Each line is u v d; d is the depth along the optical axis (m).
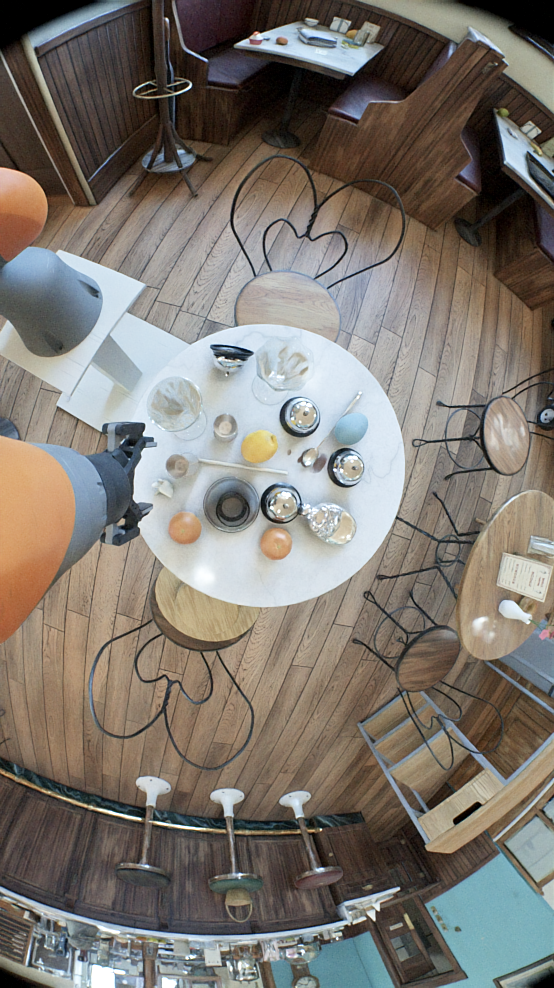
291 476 0.613
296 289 0.823
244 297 0.799
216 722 1.488
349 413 0.618
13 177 0.144
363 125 0.713
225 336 0.549
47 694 1.278
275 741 1.584
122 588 1.296
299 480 0.618
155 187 1.002
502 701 2.028
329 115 0.695
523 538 0.776
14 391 1.061
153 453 0.557
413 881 1.420
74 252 0.997
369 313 1.329
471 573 0.745
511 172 0.654
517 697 1.941
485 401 1.526
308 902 0.979
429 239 1.321
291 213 1.169
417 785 1.302
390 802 1.990
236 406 0.574
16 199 0.170
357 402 0.617
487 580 0.764
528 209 1.008
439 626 1.117
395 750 1.472
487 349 1.488
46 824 0.969
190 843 1.334
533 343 1.564
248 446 0.536
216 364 0.516
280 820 1.761
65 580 1.236
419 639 1.092
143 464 0.556
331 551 0.652
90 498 0.195
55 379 0.569
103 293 0.558
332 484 0.632
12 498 0.113
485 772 0.909
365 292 1.308
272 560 0.630
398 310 1.353
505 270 1.327
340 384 0.605
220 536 0.604
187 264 1.135
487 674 1.885
